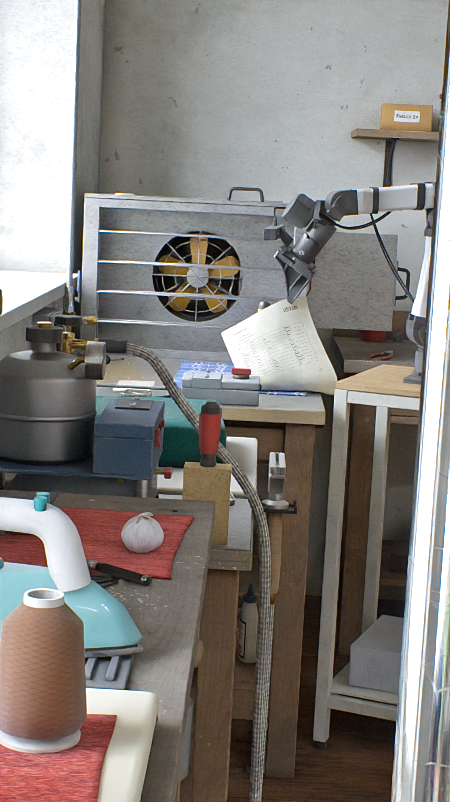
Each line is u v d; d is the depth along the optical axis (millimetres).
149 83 4320
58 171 3827
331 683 3319
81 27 3777
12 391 2163
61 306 3674
